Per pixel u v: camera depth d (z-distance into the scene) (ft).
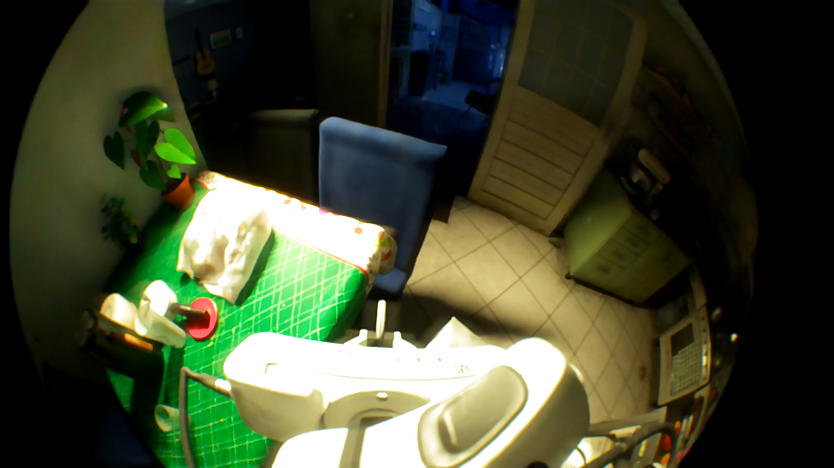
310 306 1.665
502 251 5.224
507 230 5.679
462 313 4.220
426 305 4.330
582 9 1.331
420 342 3.849
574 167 3.886
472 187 5.962
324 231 2.141
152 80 1.306
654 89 1.311
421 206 2.373
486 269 4.887
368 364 0.427
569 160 3.847
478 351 0.478
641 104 1.944
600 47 1.806
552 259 5.094
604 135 2.868
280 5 8.824
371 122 5.859
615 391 2.411
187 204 2.282
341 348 0.480
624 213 2.708
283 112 2.607
